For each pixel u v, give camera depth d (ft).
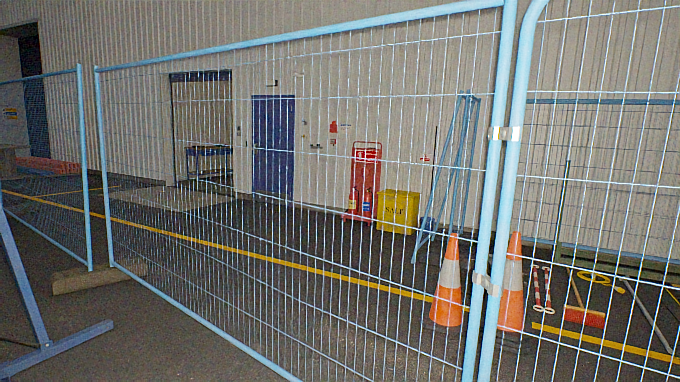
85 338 8.133
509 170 3.540
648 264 13.958
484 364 3.935
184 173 31.015
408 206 17.276
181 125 30.169
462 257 13.357
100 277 10.863
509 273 8.534
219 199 23.883
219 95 33.440
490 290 3.795
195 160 31.891
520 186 15.393
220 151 32.423
